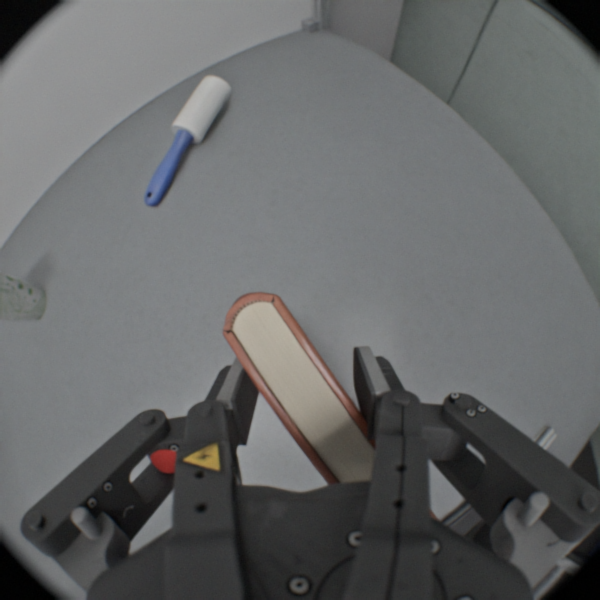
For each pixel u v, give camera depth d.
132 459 0.058
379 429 0.067
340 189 0.343
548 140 0.551
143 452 0.063
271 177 0.350
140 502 0.057
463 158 0.348
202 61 0.385
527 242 0.322
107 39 0.230
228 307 0.322
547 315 0.303
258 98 0.380
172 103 0.391
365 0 0.474
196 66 0.388
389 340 0.309
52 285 0.340
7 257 0.360
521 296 0.310
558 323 0.300
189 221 0.344
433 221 0.331
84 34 0.195
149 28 0.260
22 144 0.263
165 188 0.342
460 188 0.339
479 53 0.539
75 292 0.336
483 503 0.052
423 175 0.344
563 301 0.305
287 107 0.373
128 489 0.055
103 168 0.373
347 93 0.376
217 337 0.317
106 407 0.305
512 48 0.429
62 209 0.365
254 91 0.384
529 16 0.297
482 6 0.384
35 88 0.207
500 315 0.307
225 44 0.376
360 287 0.320
